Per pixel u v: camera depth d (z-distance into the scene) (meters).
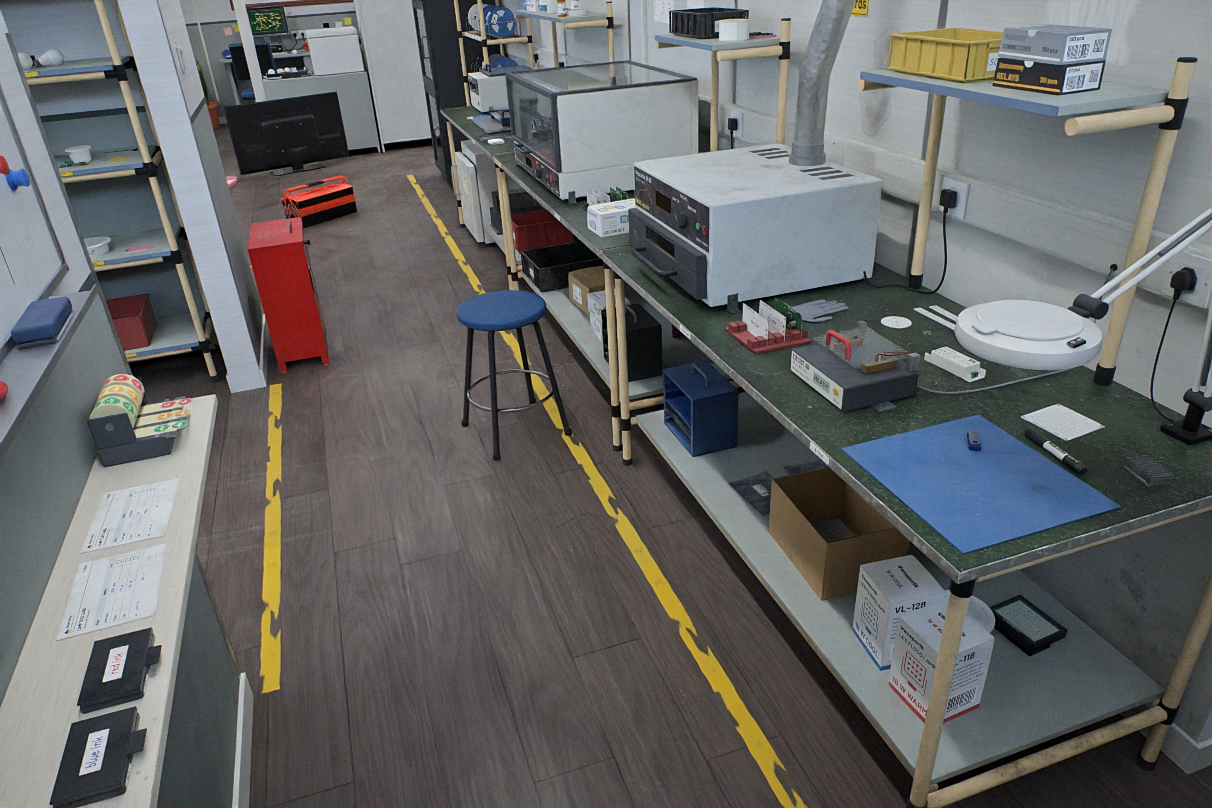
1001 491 1.346
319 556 2.500
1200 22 1.395
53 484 1.124
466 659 2.100
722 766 1.787
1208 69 1.398
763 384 1.722
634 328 2.902
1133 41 1.515
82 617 0.976
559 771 1.797
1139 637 1.768
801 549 1.999
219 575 2.446
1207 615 1.520
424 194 6.321
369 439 3.101
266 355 3.774
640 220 2.327
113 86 3.351
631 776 1.777
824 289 2.169
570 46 4.693
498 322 2.737
